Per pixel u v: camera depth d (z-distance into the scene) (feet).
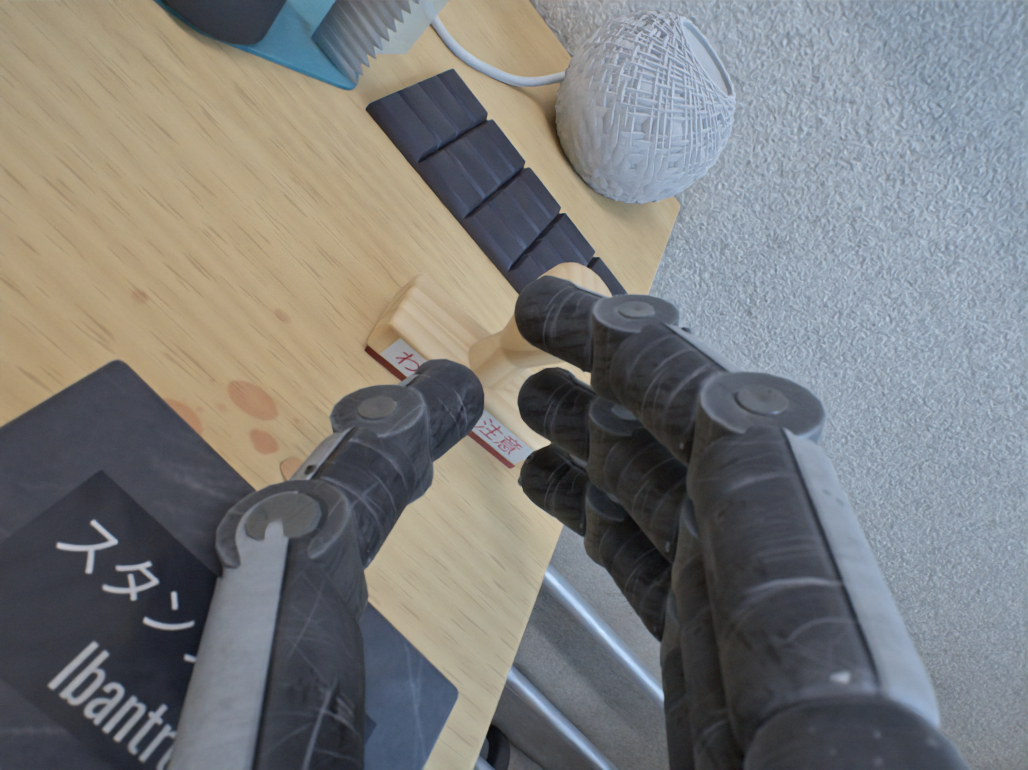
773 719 0.192
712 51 1.038
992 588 1.748
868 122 1.195
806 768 0.172
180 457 0.397
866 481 1.674
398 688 0.436
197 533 0.386
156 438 0.392
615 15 1.225
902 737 0.173
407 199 0.739
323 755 0.250
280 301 0.561
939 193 1.226
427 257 0.723
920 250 1.298
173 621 0.358
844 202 1.290
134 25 0.569
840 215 1.307
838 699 0.185
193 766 0.239
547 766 3.392
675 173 1.005
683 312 1.554
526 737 3.262
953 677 2.005
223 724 0.249
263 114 0.635
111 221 0.483
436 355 0.584
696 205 1.390
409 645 0.456
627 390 0.366
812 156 1.260
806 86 1.193
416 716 0.437
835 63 1.157
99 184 0.488
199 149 0.565
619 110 0.945
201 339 0.496
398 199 0.728
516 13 1.172
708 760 0.257
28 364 0.408
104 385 0.383
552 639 2.643
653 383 0.346
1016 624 1.796
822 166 1.264
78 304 0.443
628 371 0.366
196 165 0.556
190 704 0.268
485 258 0.800
